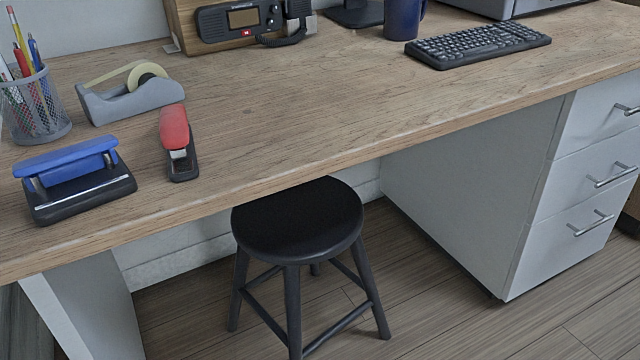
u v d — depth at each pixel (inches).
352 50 35.95
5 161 23.90
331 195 39.17
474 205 47.78
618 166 44.11
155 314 50.75
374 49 35.97
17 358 38.02
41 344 44.11
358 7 44.42
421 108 27.36
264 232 35.53
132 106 27.36
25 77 23.47
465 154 46.54
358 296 51.91
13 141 25.64
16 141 25.15
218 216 54.12
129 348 37.64
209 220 53.77
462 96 28.53
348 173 61.17
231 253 57.94
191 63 34.74
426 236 59.05
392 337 47.35
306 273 55.04
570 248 49.28
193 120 27.03
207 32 34.35
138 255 51.42
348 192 39.34
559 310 49.46
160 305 51.76
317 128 25.75
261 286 53.59
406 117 26.49
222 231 55.65
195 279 54.82
